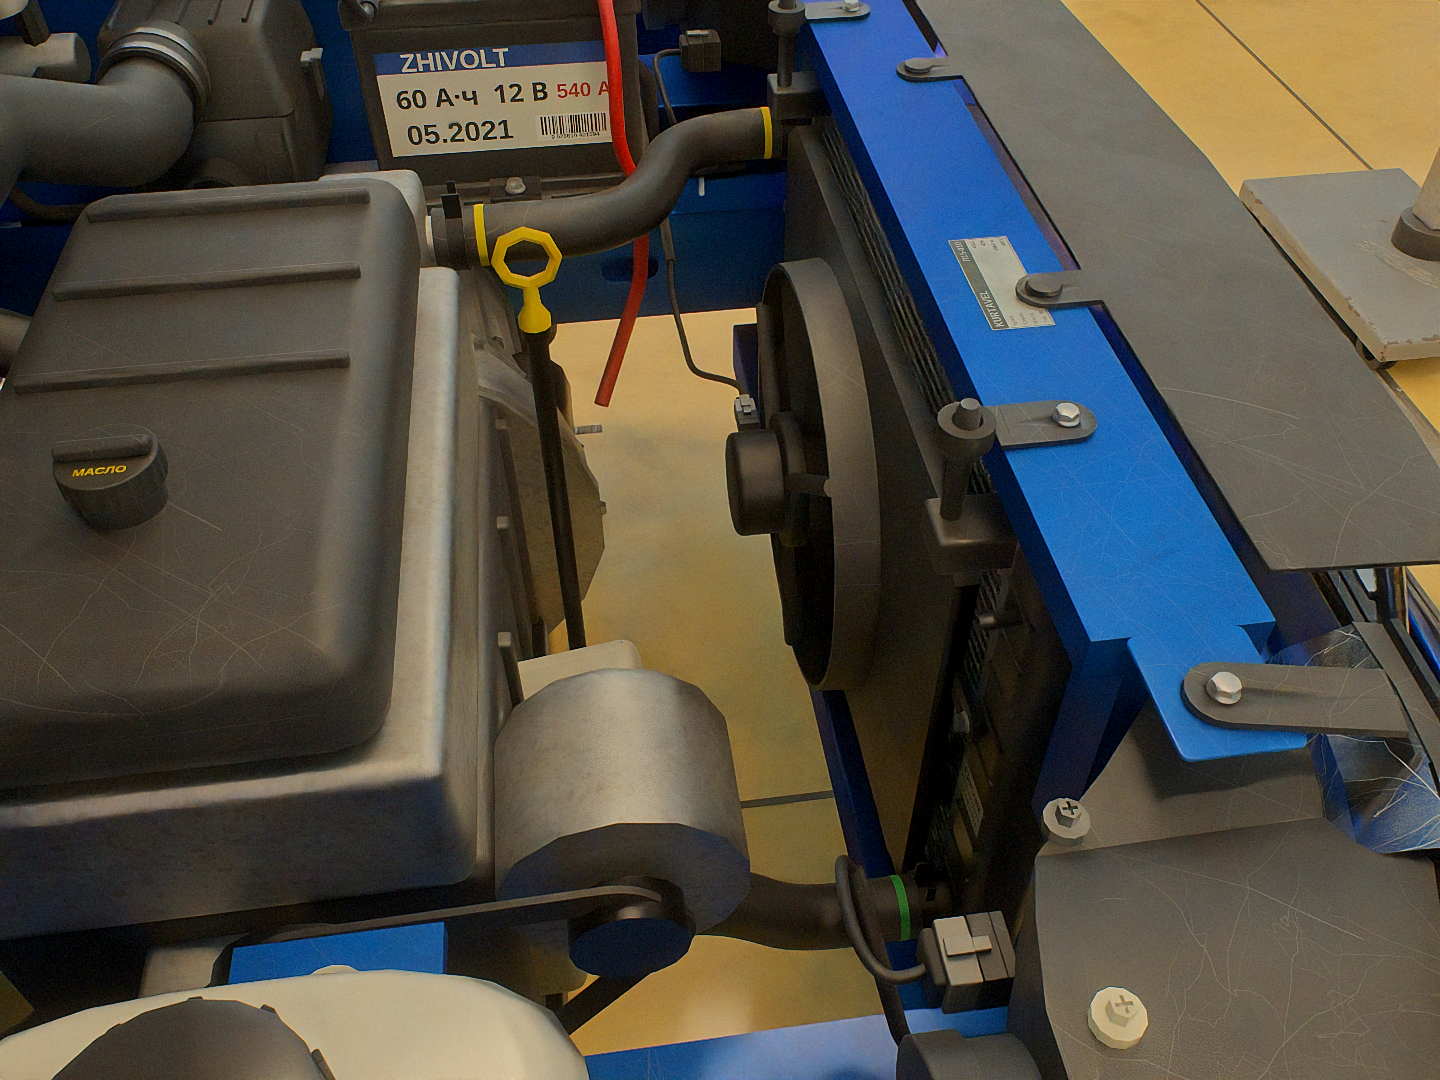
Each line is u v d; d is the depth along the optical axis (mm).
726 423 1858
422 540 635
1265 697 481
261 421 586
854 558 802
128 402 597
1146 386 1135
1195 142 2472
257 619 498
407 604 604
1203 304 678
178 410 592
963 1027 657
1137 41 2811
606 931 590
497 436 869
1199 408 610
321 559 523
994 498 647
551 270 675
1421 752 471
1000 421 602
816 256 920
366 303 660
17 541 530
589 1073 641
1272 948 421
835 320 822
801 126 991
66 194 1229
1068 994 410
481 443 845
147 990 601
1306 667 492
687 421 1862
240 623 496
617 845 594
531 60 1024
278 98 980
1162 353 642
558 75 1036
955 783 827
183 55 903
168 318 646
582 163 1095
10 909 562
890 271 861
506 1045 343
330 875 578
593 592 1616
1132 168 786
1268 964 417
